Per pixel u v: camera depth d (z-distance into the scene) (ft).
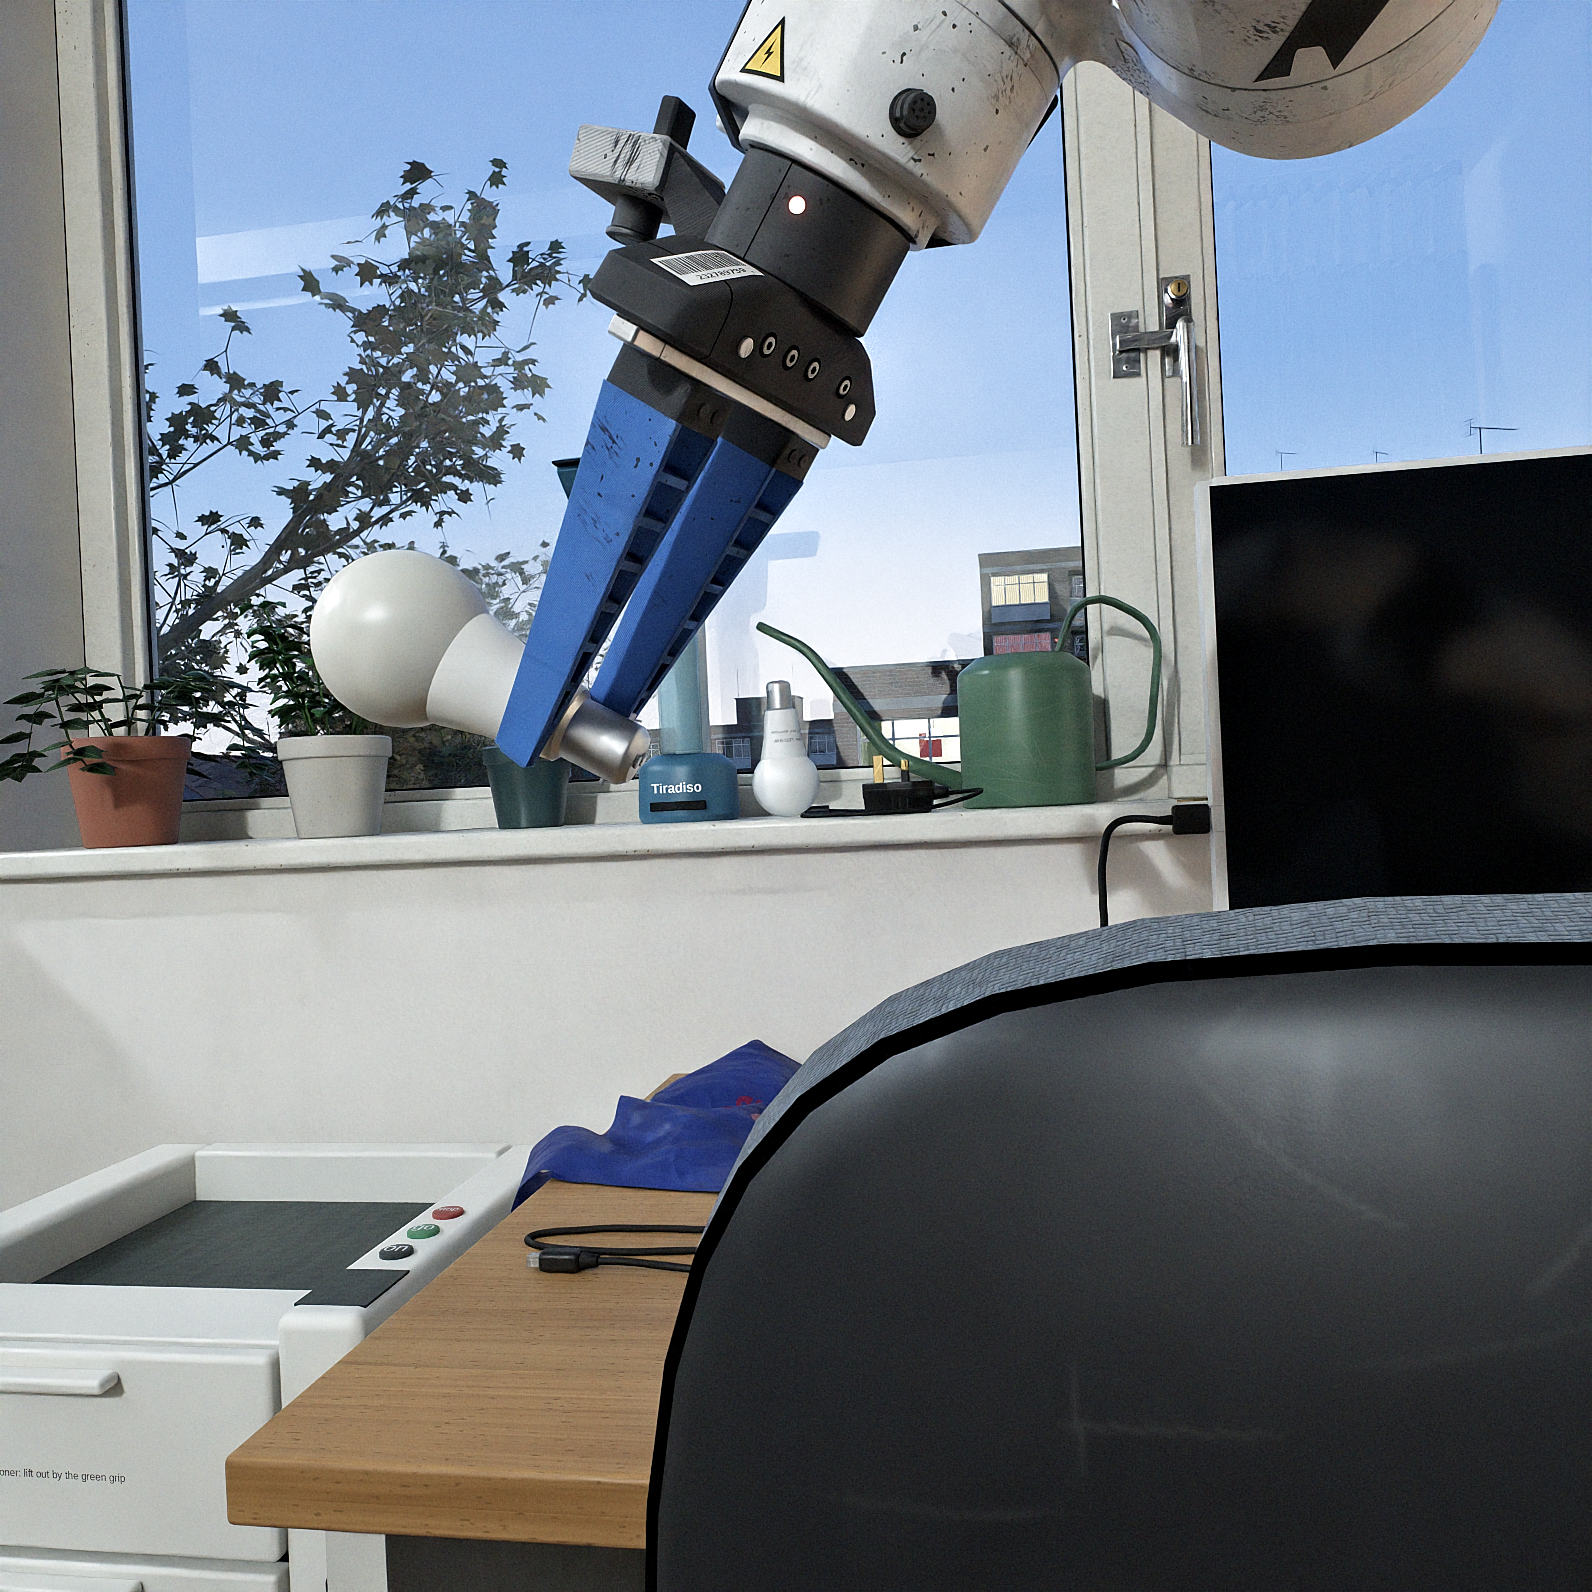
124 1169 3.173
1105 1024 0.599
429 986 3.589
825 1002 3.395
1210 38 0.955
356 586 1.318
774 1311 0.689
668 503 1.236
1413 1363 0.504
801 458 1.350
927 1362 0.620
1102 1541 0.566
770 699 3.626
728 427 1.342
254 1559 2.198
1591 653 2.581
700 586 1.360
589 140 1.282
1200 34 0.955
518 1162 3.071
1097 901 3.271
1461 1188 0.507
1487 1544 0.493
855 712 3.684
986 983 0.657
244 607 3.664
